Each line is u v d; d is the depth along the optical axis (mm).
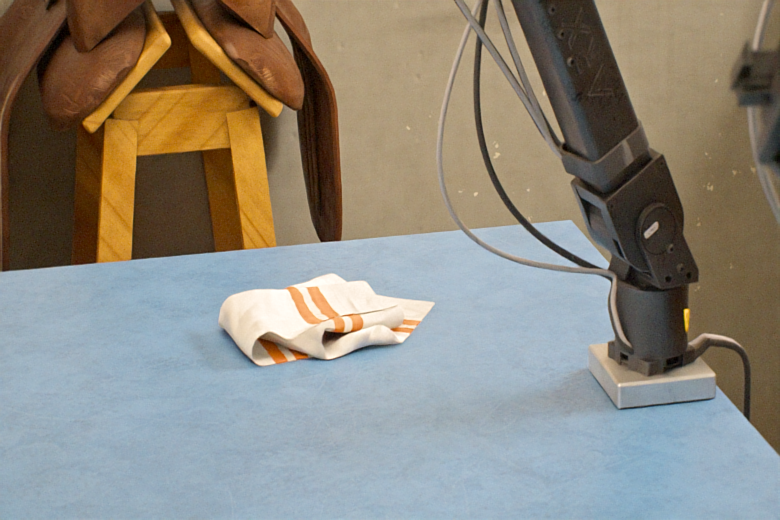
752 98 771
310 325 1698
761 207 3119
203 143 2348
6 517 1394
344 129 2924
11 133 2807
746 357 1597
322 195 2663
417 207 2979
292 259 1901
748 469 1442
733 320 3153
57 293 1825
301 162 2845
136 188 2869
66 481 1447
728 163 3087
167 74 2842
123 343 1703
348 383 1609
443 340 1694
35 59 2395
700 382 1556
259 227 2385
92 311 1778
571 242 1931
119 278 1860
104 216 2336
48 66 2416
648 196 1517
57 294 1822
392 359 1656
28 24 2564
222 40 2305
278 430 1525
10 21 2630
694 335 3142
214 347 1690
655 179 1516
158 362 1661
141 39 2295
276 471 1456
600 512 1382
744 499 1396
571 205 3039
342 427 1527
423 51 2926
